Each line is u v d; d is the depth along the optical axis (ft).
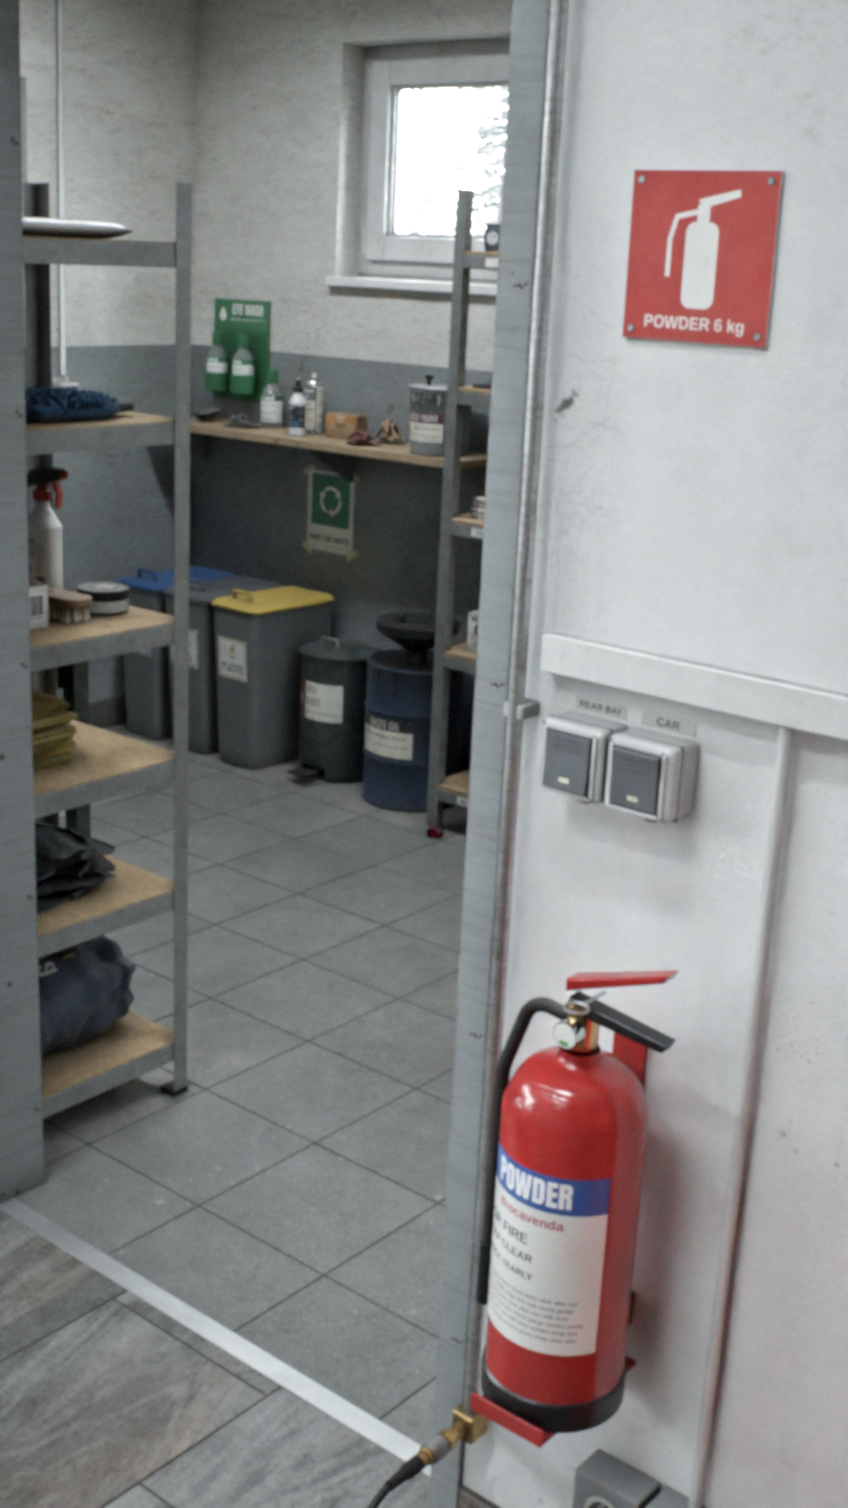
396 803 16.326
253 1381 7.955
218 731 17.910
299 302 17.389
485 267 14.204
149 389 18.167
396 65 16.322
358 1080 10.960
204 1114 10.433
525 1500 6.299
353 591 17.698
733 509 4.902
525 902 5.716
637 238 4.912
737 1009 5.239
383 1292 8.703
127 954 12.752
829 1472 5.353
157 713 18.229
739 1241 5.409
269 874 14.538
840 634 4.759
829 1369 5.276
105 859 10.271
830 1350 5.259
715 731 5.092
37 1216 9.226
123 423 9.118
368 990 12.321
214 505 18.818
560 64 4.873
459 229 14.293
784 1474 5.474
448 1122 10.475
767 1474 5.520
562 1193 5.156
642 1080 5.519
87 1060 10.226
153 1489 7.212
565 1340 5.309
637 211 4.894
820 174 4.522
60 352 17.075
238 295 17.937
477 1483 6.454
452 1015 11.974
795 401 4.706
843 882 4.908
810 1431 5.371
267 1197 9.541
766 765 5.000
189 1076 10.906
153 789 16.680
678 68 4.731
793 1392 5.385
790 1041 5.134
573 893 5.573
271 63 16.992
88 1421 7.619
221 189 17.793
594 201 4.998
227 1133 10.219
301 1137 10.213
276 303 17.602
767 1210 5.313
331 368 17.282
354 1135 10.266
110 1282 8.673
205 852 14.998
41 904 9.863
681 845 5.255
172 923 13.382
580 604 5.324
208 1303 8.540
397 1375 8.049
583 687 5.381
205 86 17.650
